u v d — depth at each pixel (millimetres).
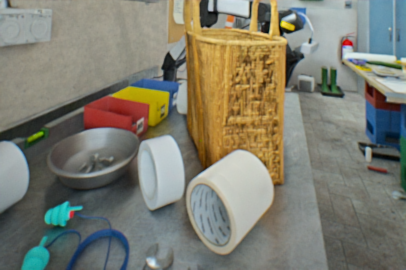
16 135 616
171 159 438
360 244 1287
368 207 1536
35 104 703
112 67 1019
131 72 1147
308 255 362
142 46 1234
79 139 605
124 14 1091
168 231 396
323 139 2356
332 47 3990
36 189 480
